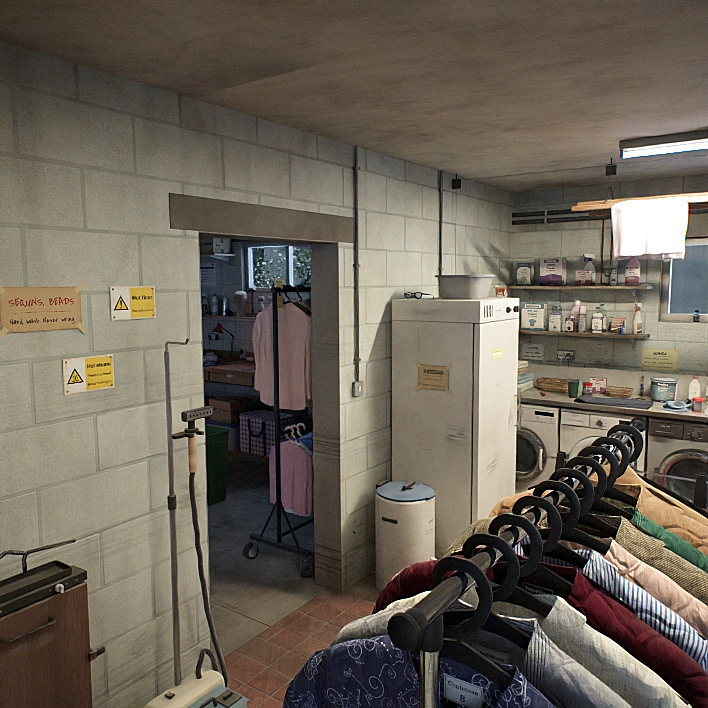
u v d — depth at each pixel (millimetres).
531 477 4986
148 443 2562
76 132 2243
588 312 5304
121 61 2209
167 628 2697
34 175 2131
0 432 2088
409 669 784
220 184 2798
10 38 2007
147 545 2588
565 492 1015
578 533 1092
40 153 2143
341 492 3683
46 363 2199
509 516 882
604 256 5193
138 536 2550
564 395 5074
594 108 2853
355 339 3713
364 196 3706
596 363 5303
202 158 2708
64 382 2251
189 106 2638
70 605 2040
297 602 3640
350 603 3625
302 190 3252
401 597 1100
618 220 3826
